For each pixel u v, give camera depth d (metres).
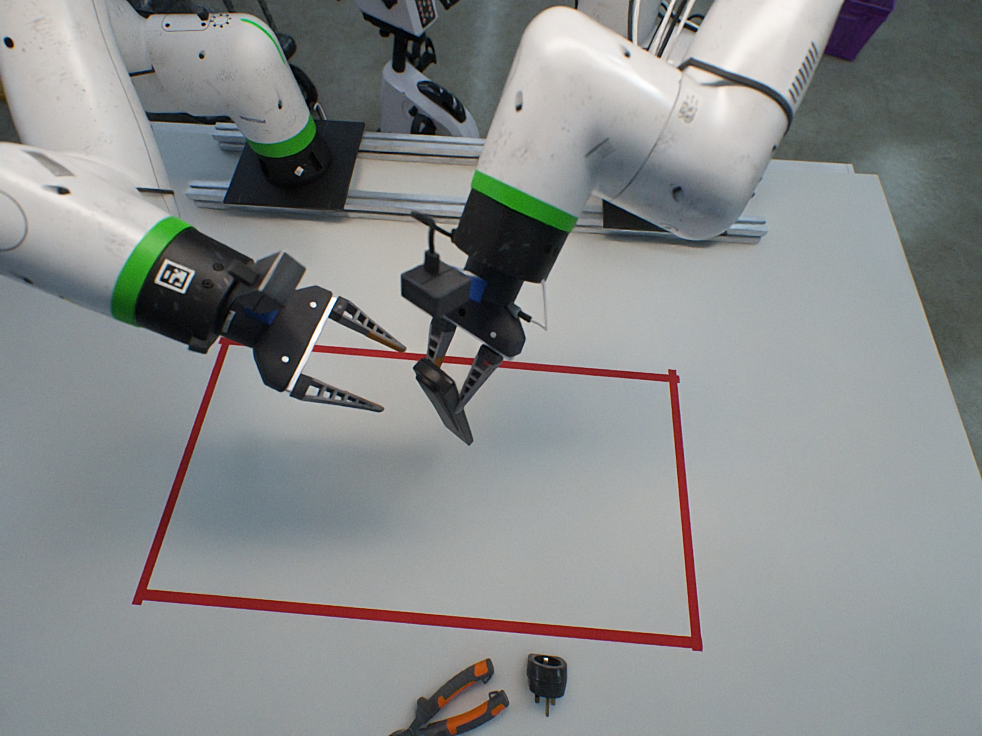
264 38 0.615
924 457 0.681
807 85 0.302
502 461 0.673
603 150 0.300
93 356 0.732
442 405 0.433
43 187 0.278
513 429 0.692
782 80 0.286
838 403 0.713
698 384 0.723
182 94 0.638
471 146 0.865
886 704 0.561
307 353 0.401
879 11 2.148
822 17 0.282
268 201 0.801
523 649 0.580
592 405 0.708
